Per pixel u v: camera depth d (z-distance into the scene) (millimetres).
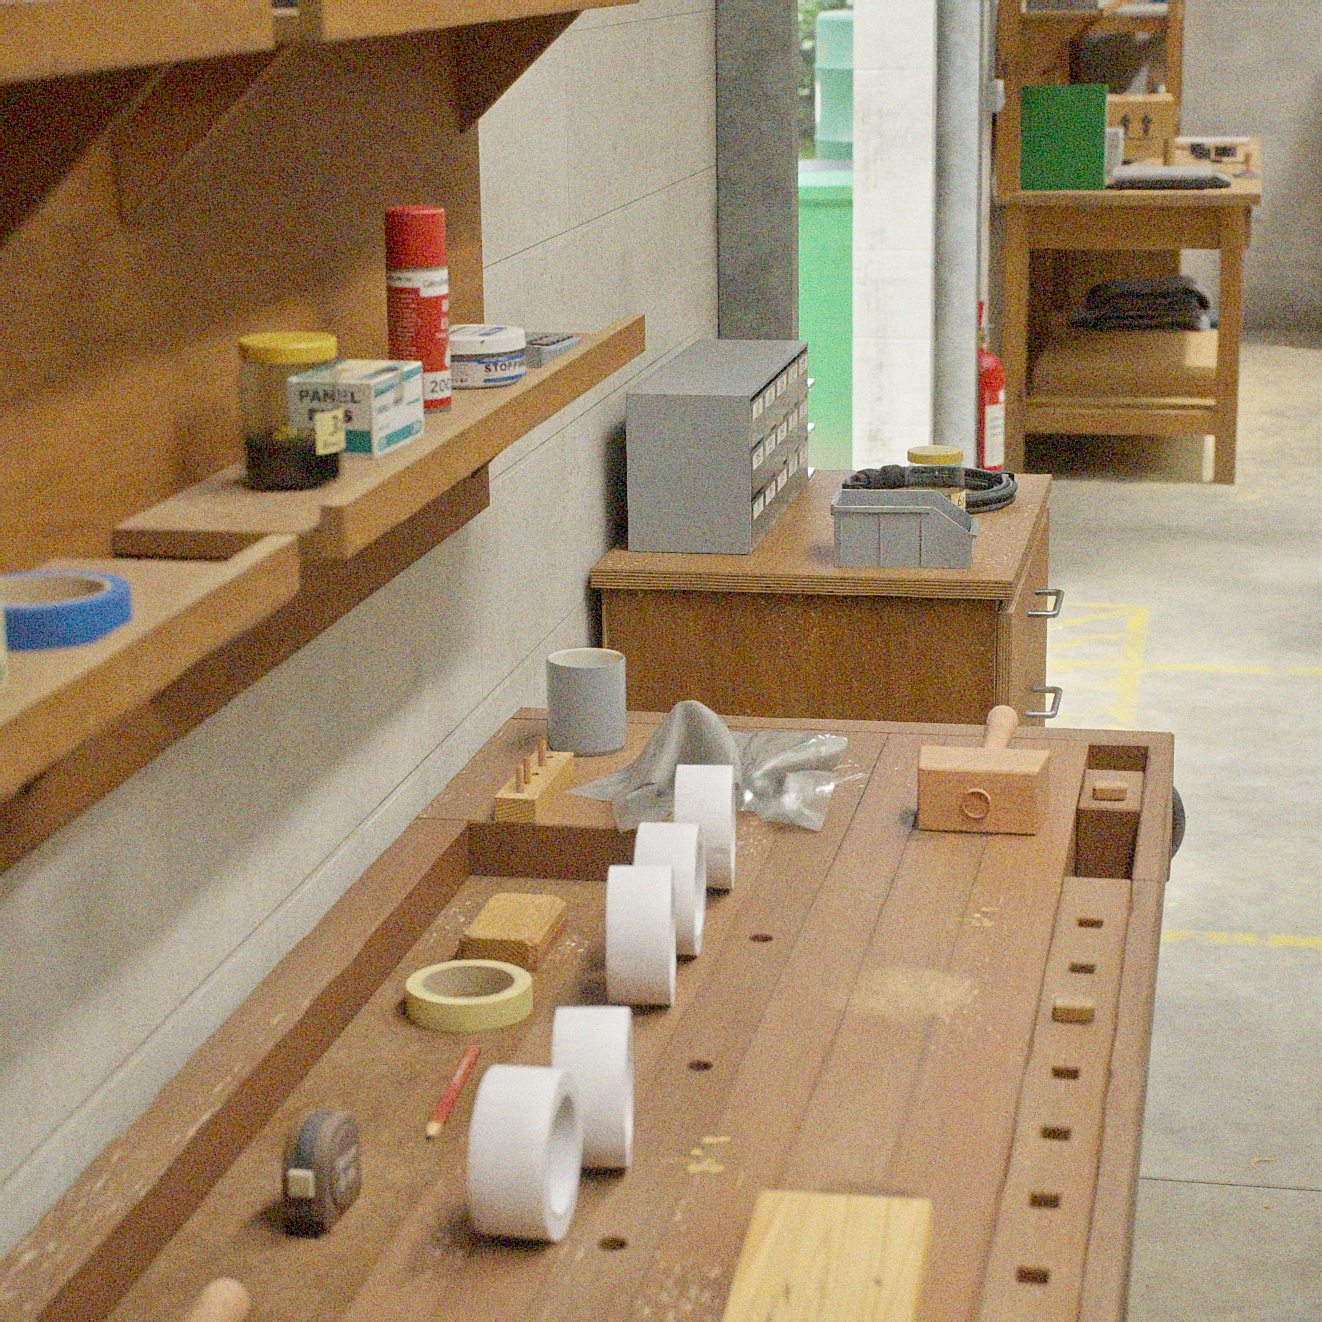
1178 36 11174
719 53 4232
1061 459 9427
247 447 2082
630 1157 1953
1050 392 9171
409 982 2375
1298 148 12165
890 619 3436
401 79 2593
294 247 2316
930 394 7379
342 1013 2336
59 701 1464
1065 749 2912
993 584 3386
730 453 3514
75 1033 1984
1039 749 2913
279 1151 2106
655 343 3874
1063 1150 1957
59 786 1886
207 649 1673
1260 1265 3736
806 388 3947
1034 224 8945
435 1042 2309
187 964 2194
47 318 1842
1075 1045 2140
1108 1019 2190
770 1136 1986
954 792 2638
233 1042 2170
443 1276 1786
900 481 3945
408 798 2773
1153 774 2822
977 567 3453
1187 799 5732
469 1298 1757
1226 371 8870
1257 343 11972
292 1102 2194
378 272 2544
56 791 1882
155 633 1592
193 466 2108
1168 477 9089
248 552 1776
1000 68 8765
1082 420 8993
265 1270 1918
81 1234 1852
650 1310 1738
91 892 2003
